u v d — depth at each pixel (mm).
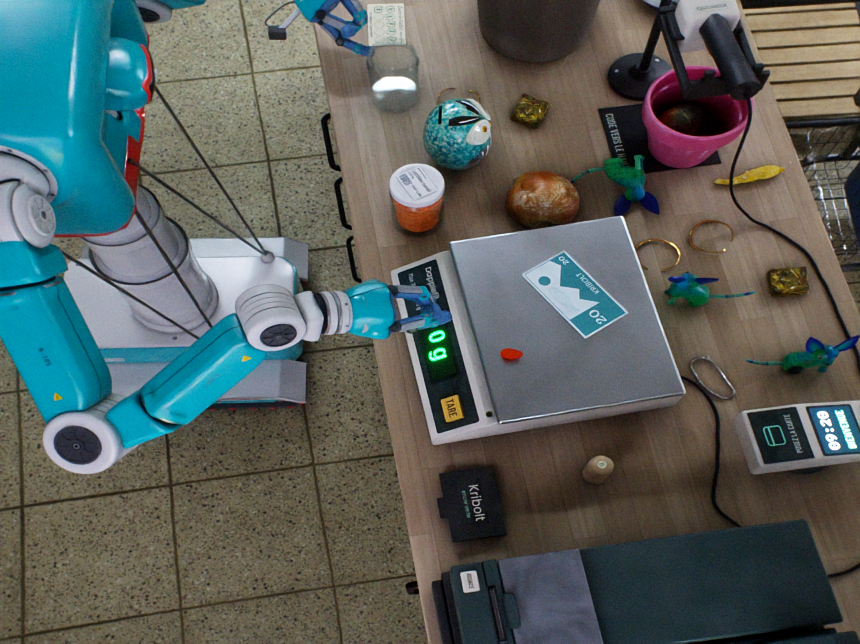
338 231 2565
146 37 1572
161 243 1870
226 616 2196
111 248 1797
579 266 1405
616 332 1368
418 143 1599
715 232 1539
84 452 1283
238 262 2263
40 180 1253
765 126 1613
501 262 1409
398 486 2307
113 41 1403
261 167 2637
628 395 1333
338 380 2407
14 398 2386
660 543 1158
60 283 1276
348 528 2270
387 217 1547
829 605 1134
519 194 1509
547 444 1407
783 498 1380
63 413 1280
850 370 1453
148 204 1803
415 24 1689
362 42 1674
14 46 1255
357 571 2233
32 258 1223
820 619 1128
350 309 1241
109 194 1371
